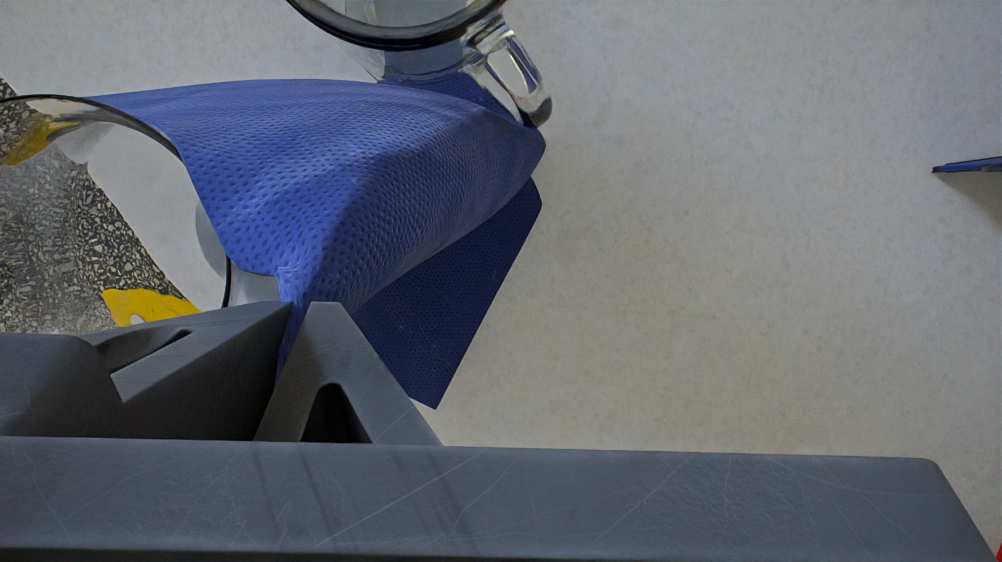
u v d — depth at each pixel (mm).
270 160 123
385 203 123
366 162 127
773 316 327
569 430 329
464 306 317
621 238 318
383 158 131
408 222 130
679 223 318
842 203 321
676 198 317
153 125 124
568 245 317
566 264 318
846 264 325
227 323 78
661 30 306
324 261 102
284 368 81
